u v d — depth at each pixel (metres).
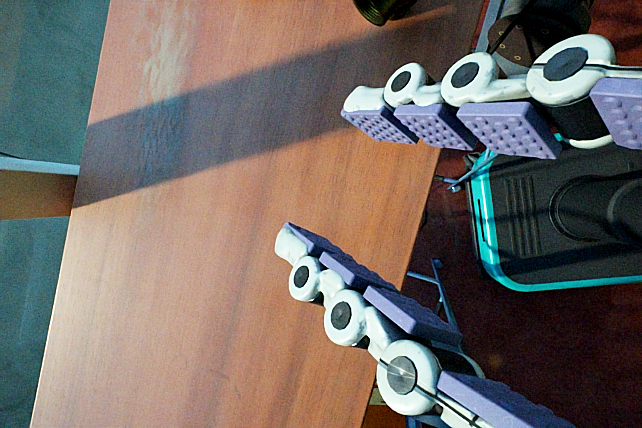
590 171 1.004
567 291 1.251
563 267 1.029
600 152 0.997
